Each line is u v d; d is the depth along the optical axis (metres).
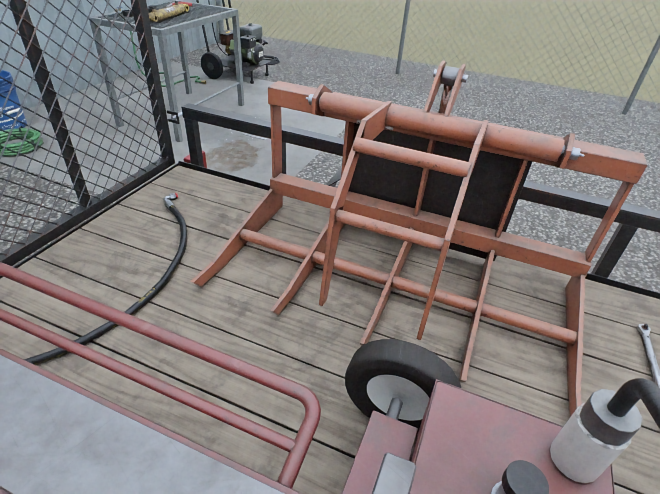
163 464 0.542
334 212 1.062
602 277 1.523
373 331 1.289
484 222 1.472
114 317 0.699
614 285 1.522
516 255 1.410
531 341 1.290
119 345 1.191
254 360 1.178
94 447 0.553
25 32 1.258
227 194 1.831
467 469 0.691
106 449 0.552
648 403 0.515
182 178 1.914
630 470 0.999
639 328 1.336
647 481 0.982
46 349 1.169
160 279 1.374
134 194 1.789
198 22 3.041
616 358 1.255
